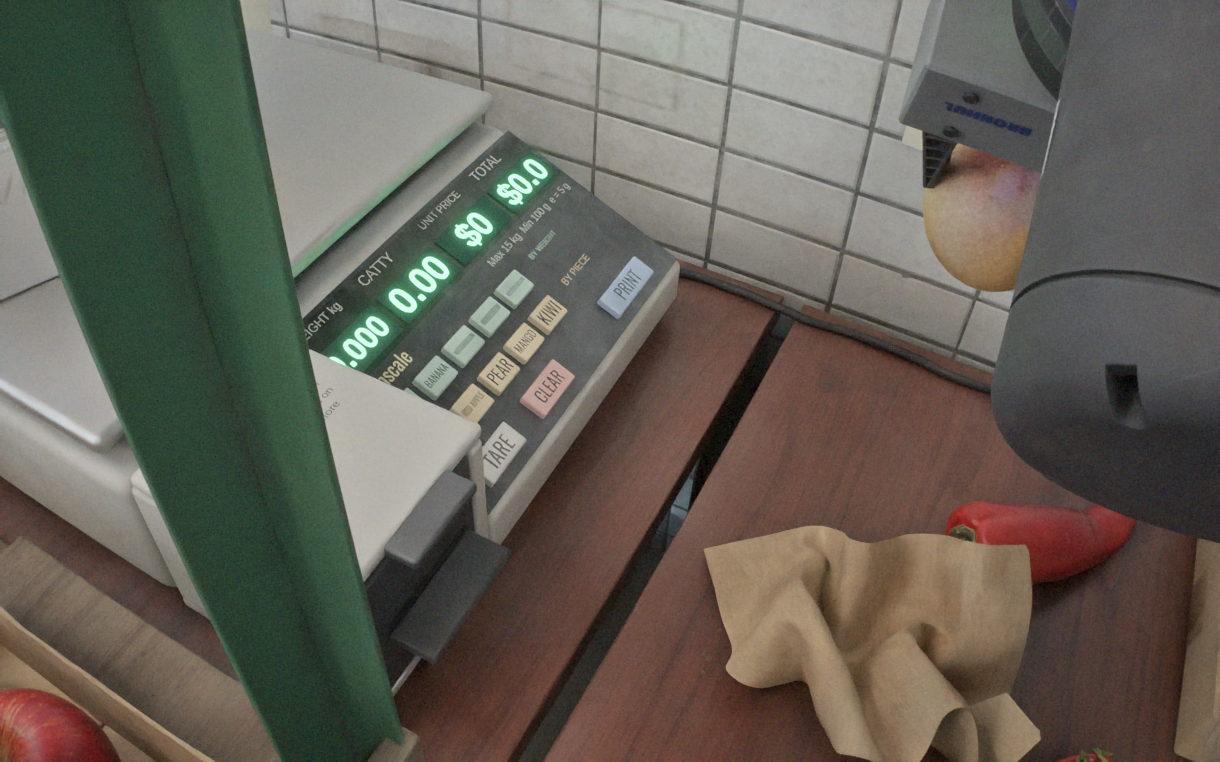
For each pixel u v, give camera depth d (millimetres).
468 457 465
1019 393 177
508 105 758
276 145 606
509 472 538
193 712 409
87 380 460
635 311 634
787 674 495
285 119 628
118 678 418
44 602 443
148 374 206
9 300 500
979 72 338
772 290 750
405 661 478
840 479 602
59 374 463
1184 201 151
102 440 437
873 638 521
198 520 240
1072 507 589
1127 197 161
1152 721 486
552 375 576
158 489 222
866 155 638
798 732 486
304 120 627
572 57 702
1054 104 334
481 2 707
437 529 421
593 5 665
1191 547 568
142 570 517
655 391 650
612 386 629
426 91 655
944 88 349
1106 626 529
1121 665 511
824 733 486
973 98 344
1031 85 336
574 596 540
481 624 526
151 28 164
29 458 497
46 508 567
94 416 444
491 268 605
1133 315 152
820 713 448
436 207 612
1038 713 492
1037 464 201
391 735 341
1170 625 528
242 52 158
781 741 483
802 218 695
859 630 516
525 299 603
